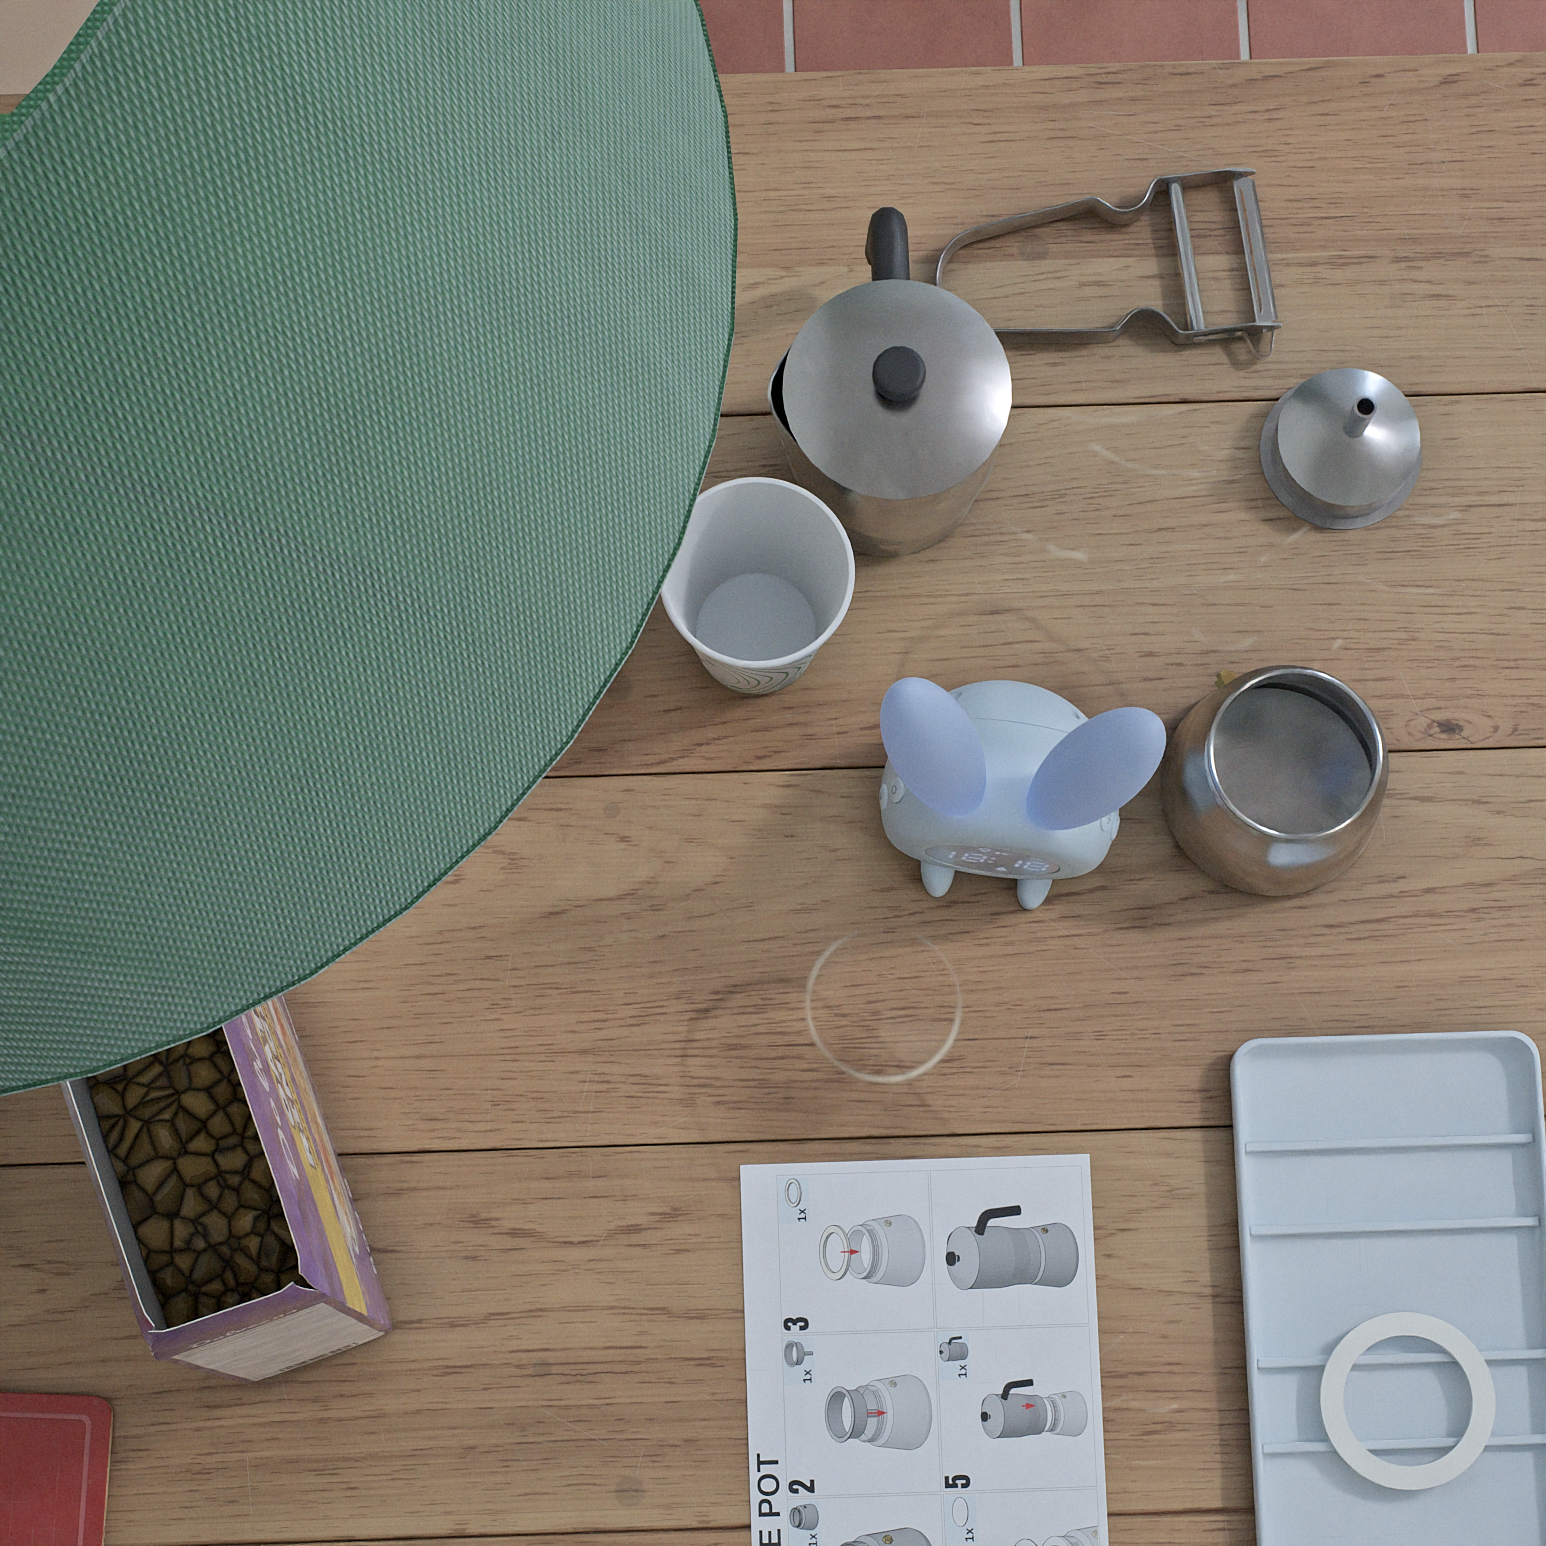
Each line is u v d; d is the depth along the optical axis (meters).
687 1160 1.556
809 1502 1.528
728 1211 1.552
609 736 1.591
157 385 0.507
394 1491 1.528
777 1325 1.542
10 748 0.552
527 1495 1.528
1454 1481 1.530
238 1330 1.291
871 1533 1.526
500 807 0.658
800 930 1.576
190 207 0.490
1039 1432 1.534
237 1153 1.363
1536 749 1.594
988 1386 1.538
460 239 0.559
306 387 0.535
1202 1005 1.571
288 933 0.639
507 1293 1.544
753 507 1.526
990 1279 1.547
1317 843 1.523
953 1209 1.552
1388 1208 1.552
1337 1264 1.547
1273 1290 1.544
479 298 0.570
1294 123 1.649
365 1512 1.526
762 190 1.641
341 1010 1.567
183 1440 1.531
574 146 0.595
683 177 0.653
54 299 0.479
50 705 0.548
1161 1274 1.548
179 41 0.472
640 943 1.574
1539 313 1.633
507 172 0.570
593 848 1.582
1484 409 1.624
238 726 0.580
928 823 1.503
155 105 0.474
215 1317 1.255
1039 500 1.614
